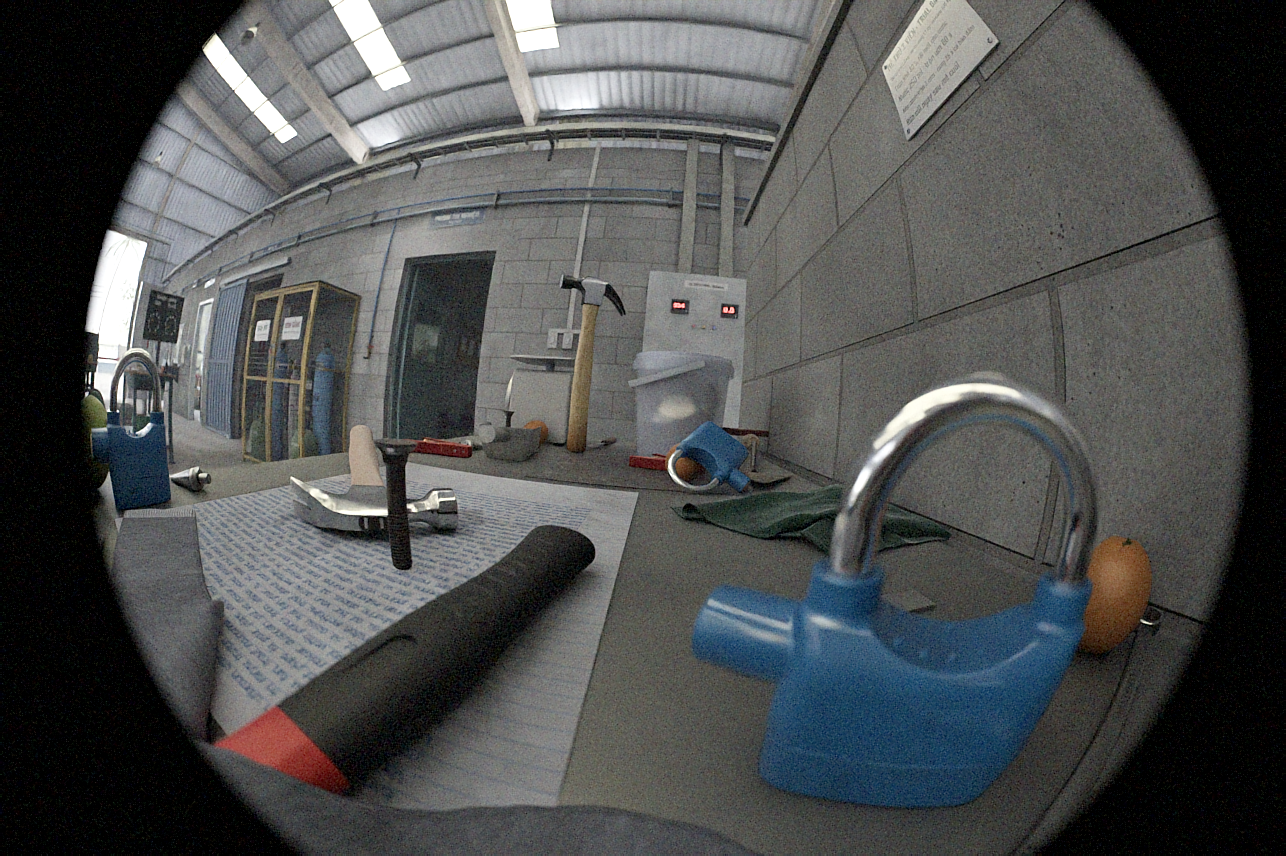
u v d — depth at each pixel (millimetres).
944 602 154
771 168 982
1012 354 221
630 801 56
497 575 135
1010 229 204
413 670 67
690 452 485
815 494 361
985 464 248
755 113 7514
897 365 408
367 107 5825
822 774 53
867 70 375
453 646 84
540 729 78
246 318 3003
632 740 80
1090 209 111
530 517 292
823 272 648
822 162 615
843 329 566
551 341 2917
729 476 466
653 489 453
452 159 7793
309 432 2450
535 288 2960
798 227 783
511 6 4157
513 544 228
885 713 50
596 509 341
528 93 6730
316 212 2924
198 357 4013
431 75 5564
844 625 63
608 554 234
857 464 71
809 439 688
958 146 244
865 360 491
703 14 4719
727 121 7856
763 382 1061
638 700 100
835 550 71
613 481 479
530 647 121
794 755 58
